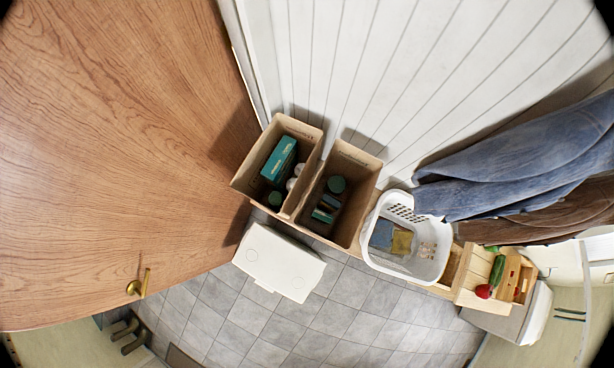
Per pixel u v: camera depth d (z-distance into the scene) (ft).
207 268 2.616
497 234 0.887
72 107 0.288
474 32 0.361
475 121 0.799
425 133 1.259
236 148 2.510
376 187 2.935
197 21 0.828
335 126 1.969
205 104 1.477
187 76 1.082
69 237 0.358
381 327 3.352
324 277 3.846
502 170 0.535
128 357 1.649
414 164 1.748
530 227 0.538
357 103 1.444
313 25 0.881
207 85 1.374
